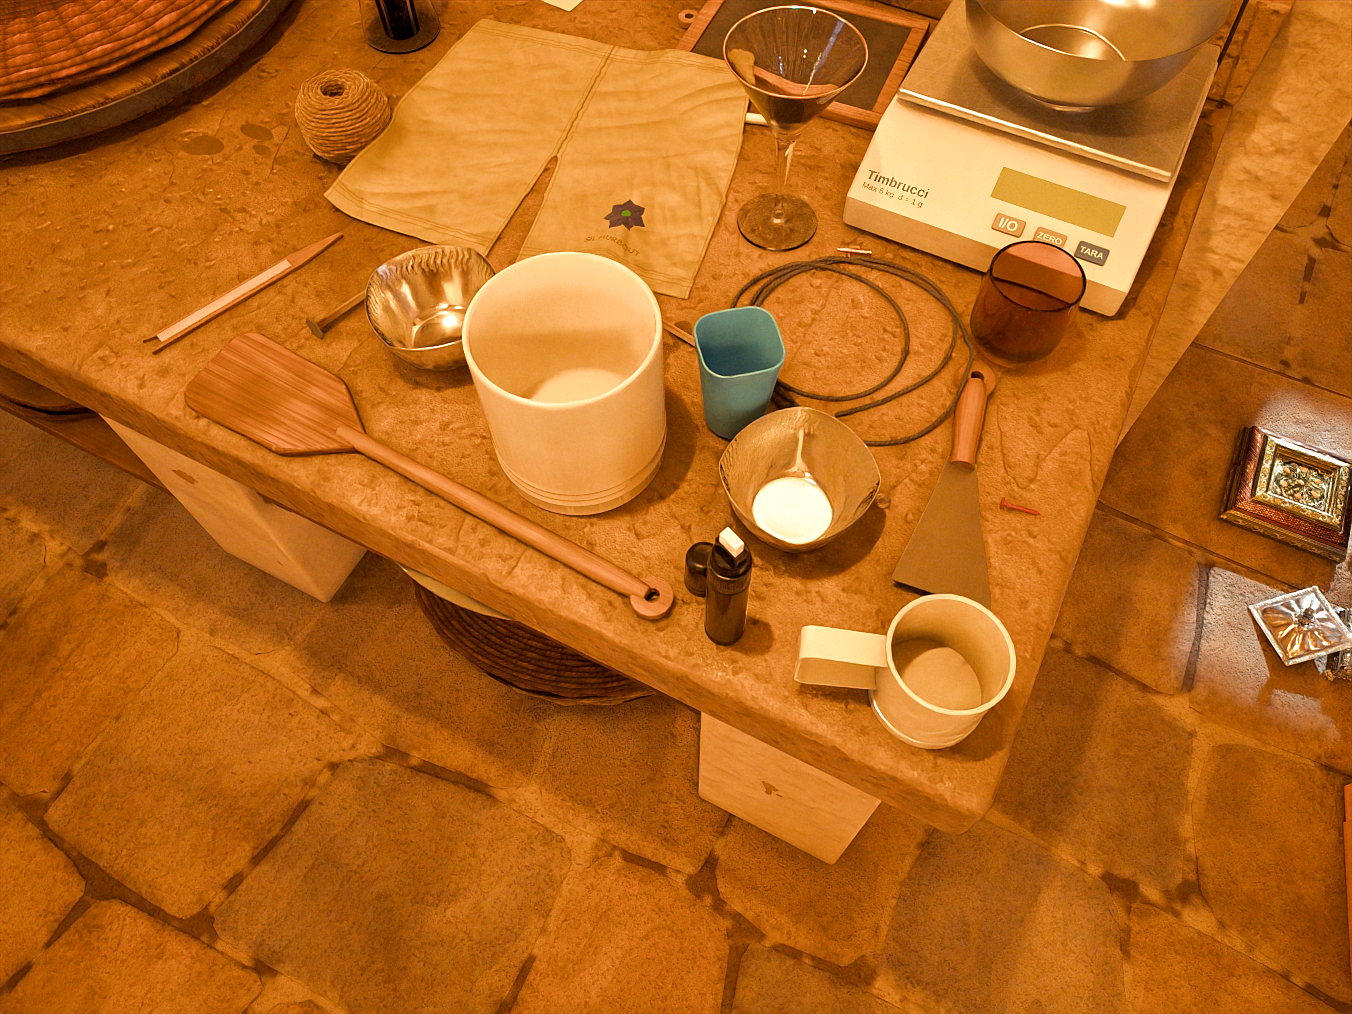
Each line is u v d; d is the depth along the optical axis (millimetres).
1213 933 1353
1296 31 962
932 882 1384
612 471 720
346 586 1621
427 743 1485
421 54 1050
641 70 1029
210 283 889
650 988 1319
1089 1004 1307
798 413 751
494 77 1024
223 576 1627
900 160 879
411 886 1384
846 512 754
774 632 717
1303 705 1510
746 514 759
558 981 1324
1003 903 1370
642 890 1381
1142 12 892
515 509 769
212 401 811
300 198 942
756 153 971
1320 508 1628
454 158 963
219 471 866
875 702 679
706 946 1345
